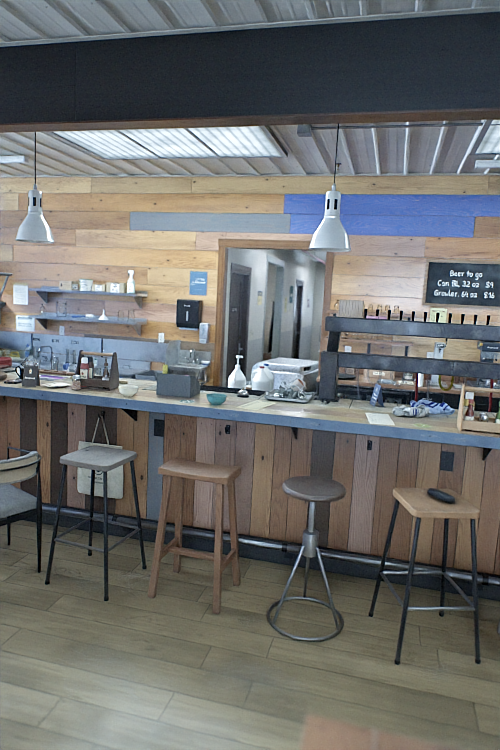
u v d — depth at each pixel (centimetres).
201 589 331.5
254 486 367.0
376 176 610.5
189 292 680.4
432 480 337.4
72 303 723.4
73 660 262.5
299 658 272.4
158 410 348.4
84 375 383.6
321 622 303.8
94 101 336.1
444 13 281.1
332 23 296.9
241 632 291.0
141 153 560.1
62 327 730.7
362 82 296.5
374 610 318.3
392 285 619.6
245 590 332.9
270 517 366.6
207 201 661.8
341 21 294.5
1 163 654.4
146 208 682.3
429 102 289.5
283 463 359.9
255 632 291.7
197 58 317.3
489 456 327.3
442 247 602.0
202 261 672.3
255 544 349.6
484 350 554.1
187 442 375.4
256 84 310.7
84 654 267.2
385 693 251.0
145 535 391.5
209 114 319.3
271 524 367.0
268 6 287.7
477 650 274.8
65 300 725.4
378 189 611.6
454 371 373.8
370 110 297.2
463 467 331.8
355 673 263.5
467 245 595.4
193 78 319.2
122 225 693.0
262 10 291.6
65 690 242.6
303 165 590.8
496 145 470.9
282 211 640.8
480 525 333.2
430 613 318.2
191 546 383.3
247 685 251.6
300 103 305.9
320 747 123.8
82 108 338.5
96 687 245.4
